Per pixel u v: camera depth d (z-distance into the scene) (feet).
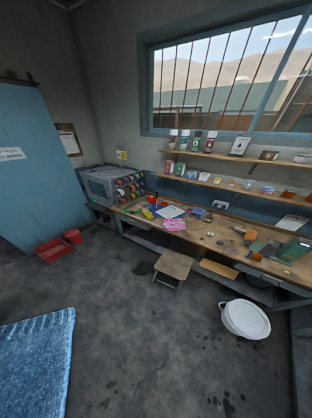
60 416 2.735
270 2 2.211
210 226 4.543
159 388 3.136
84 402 2.961
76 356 3.542
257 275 3.561
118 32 3.444
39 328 3.889
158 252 5.867
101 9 3.341
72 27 3.905
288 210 3.938
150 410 2.893
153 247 6.100
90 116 5.359
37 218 5.467
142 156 5.430
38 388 3.012
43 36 3.587
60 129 4.792
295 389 2.892
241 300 4.069
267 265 3.306
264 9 2.310
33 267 5.682
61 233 6.663
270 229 4.467
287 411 2.912
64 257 6.130
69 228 6.888
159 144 4.740
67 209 6.305
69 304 4.551
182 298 4.771
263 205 4.208
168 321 4.206
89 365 3.414
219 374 3.329
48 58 3.830
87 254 6.292
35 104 3.944
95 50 3.964
